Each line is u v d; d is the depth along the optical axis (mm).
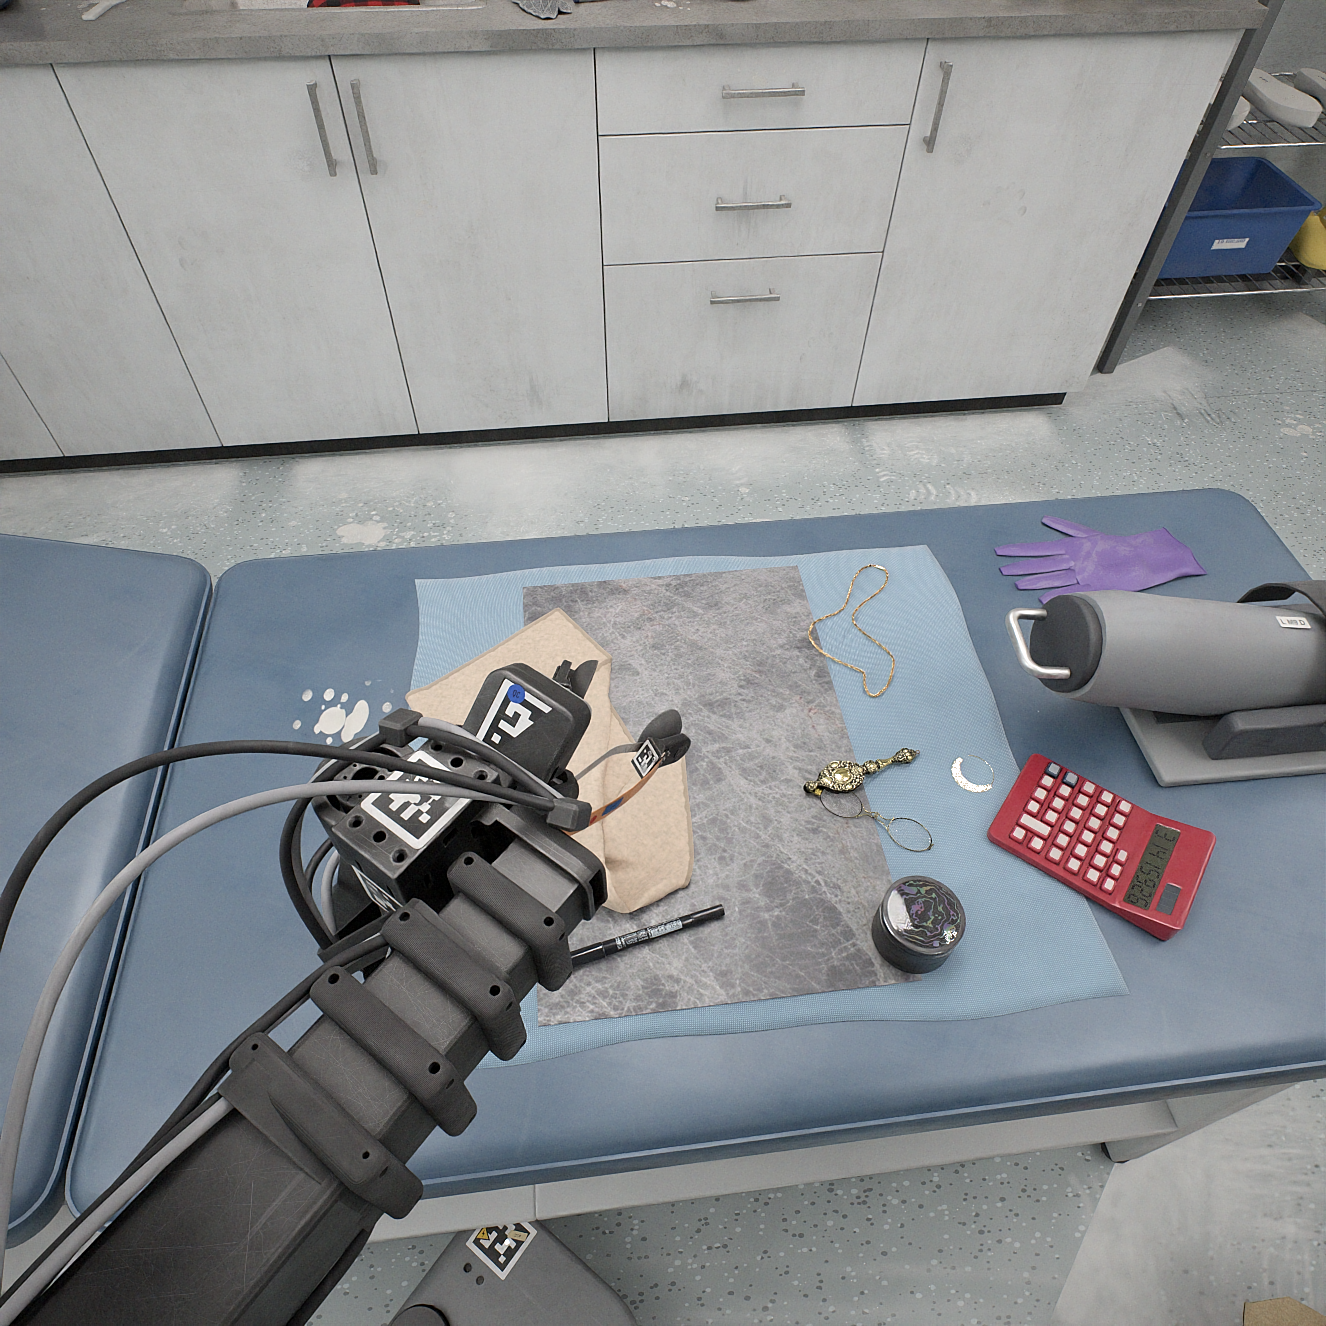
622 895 740
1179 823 773
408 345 1968
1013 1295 1178
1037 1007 693
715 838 777
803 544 1008
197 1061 663
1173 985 705
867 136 1745
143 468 2181
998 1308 1169
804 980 702
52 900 720
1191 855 748
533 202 1766
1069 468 2225
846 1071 664
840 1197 1245
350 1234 278
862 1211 1235
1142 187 1891
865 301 2018
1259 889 755
